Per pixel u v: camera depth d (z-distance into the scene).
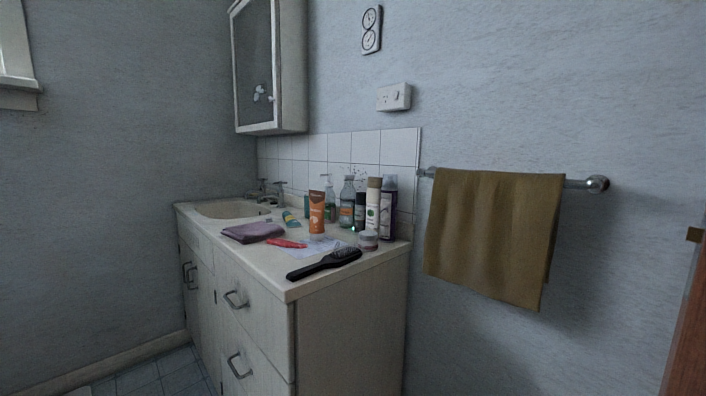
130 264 1.236
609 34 0.476
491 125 0.634
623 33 0.463
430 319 0.815
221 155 1.459
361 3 0.894
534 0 0.550
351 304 0.654
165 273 1.342
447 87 0.704
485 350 0.699
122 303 1.234
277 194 1.274
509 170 0.615
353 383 0.704
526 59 0.570
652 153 0.452
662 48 0.433
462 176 0.621
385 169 0.880
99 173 1.120
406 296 0.848
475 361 0.722
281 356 0.569
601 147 0.498
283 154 1.370
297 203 1.297
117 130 1.142
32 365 1.055
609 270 0.507
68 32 1.007
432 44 0.723
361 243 0.727
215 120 1.414
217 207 1.373
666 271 0.454
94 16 1.050
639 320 0.484
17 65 0.925
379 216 0.837
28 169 0.982
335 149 1.060
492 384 0.694
